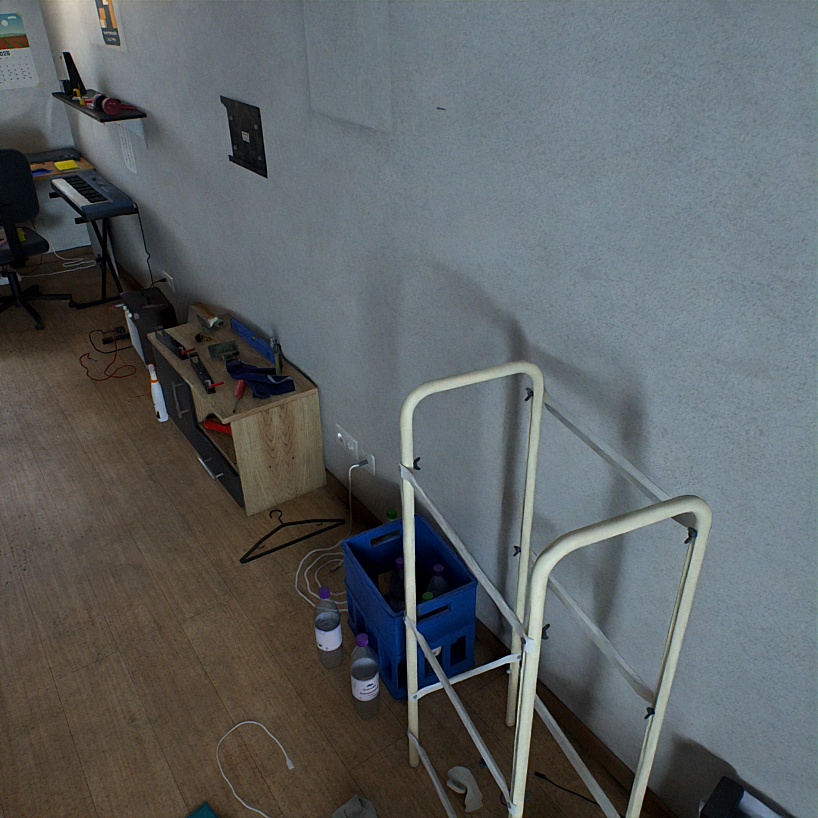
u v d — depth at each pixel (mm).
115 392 3718
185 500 2962
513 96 1503
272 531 2782
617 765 1909
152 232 4159
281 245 2713
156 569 2629
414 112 1795
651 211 1309
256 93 2493
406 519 1530
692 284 1285
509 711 2037
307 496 2969
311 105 2206
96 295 4807
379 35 1817
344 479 2909
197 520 2855
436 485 2290
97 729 2087
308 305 2678
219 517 2867
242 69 2526
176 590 2539
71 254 5432
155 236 4132
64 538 2781
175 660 2286
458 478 2164
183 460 3200
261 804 1893
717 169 1180
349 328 2457
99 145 4556
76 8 4019
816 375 1149
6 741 2062
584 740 2004
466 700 2143
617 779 1929
